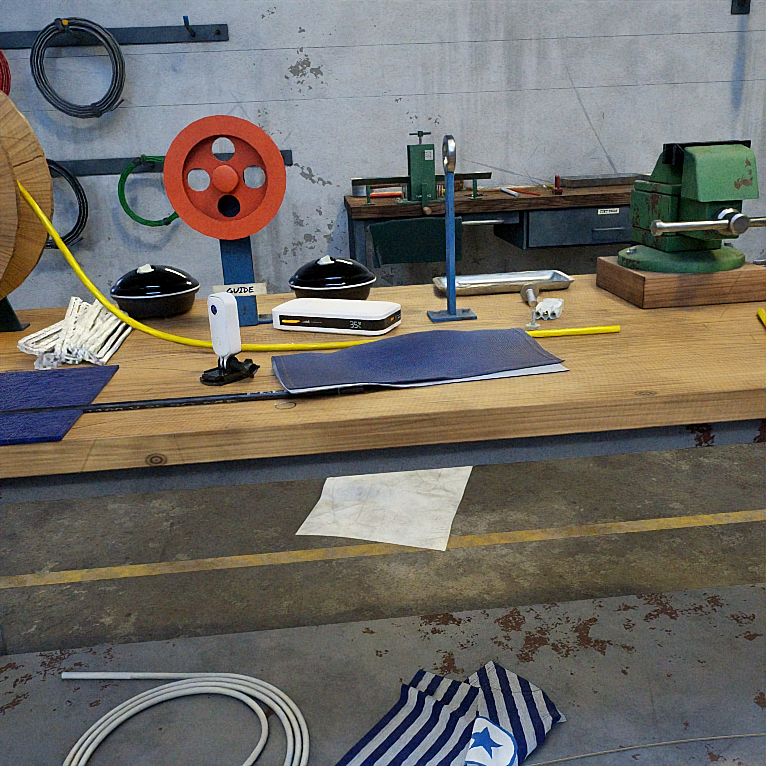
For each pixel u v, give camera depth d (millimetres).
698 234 984
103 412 723
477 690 1227
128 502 2476
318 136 3276
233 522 2314
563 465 2596
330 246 3424
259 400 736
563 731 1139
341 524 2271
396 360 819
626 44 3280
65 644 1782
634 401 699
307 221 3381
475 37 3214
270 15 3114
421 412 685
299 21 3131
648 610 1412
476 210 2820
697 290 1018
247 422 680
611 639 1337
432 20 3178
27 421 694
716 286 1018
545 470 2565
